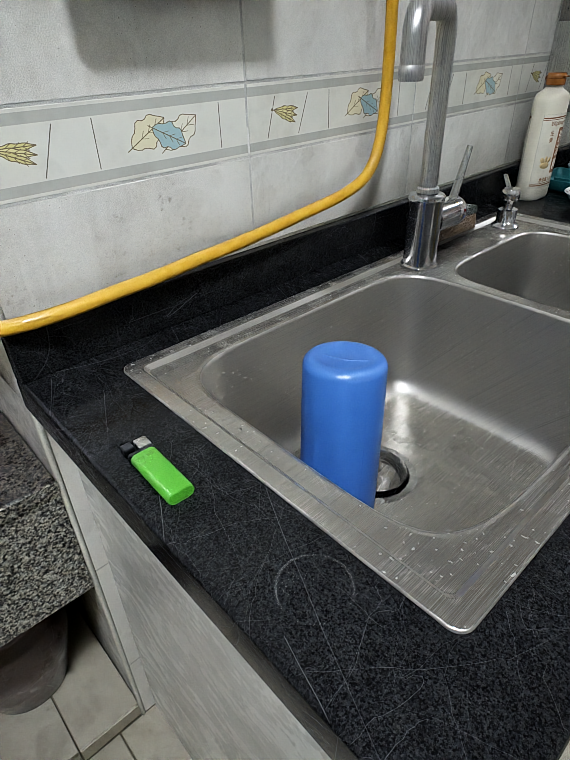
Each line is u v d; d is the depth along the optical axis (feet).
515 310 2.248
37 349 1.767
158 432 1.550
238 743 1.920
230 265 2.189
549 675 0.944
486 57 2.933
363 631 1.022
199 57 1.817
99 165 1.733
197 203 2.042
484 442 2.466
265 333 2.085
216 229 2.150
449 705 0.907
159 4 1.662
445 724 0.882
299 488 1.332
